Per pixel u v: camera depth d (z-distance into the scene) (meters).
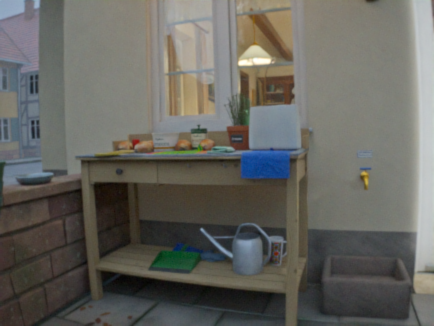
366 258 2.035
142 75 2.526
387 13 1.950
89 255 2.016
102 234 2.295
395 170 2.002
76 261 2.036
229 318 1.807
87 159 1.933
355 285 1.718
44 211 1.816
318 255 2.190
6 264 1.564
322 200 2.161
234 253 1.871
